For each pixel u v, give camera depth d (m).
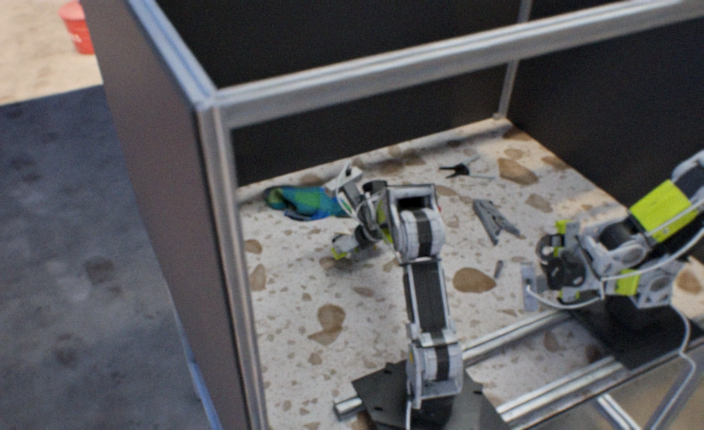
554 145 1.677
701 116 1.256
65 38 4.153
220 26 1.284
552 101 1.634
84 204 2.790
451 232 1.446
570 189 1.572
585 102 1.529
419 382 0.957
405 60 0.448
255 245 1.412
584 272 1.061
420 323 0.962
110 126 3.298
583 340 1.202
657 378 2.074
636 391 2.036
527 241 1.422
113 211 2.752
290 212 1.482
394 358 1.170
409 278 0.967
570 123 1.598
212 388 0.975
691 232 1.026
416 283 0.967
